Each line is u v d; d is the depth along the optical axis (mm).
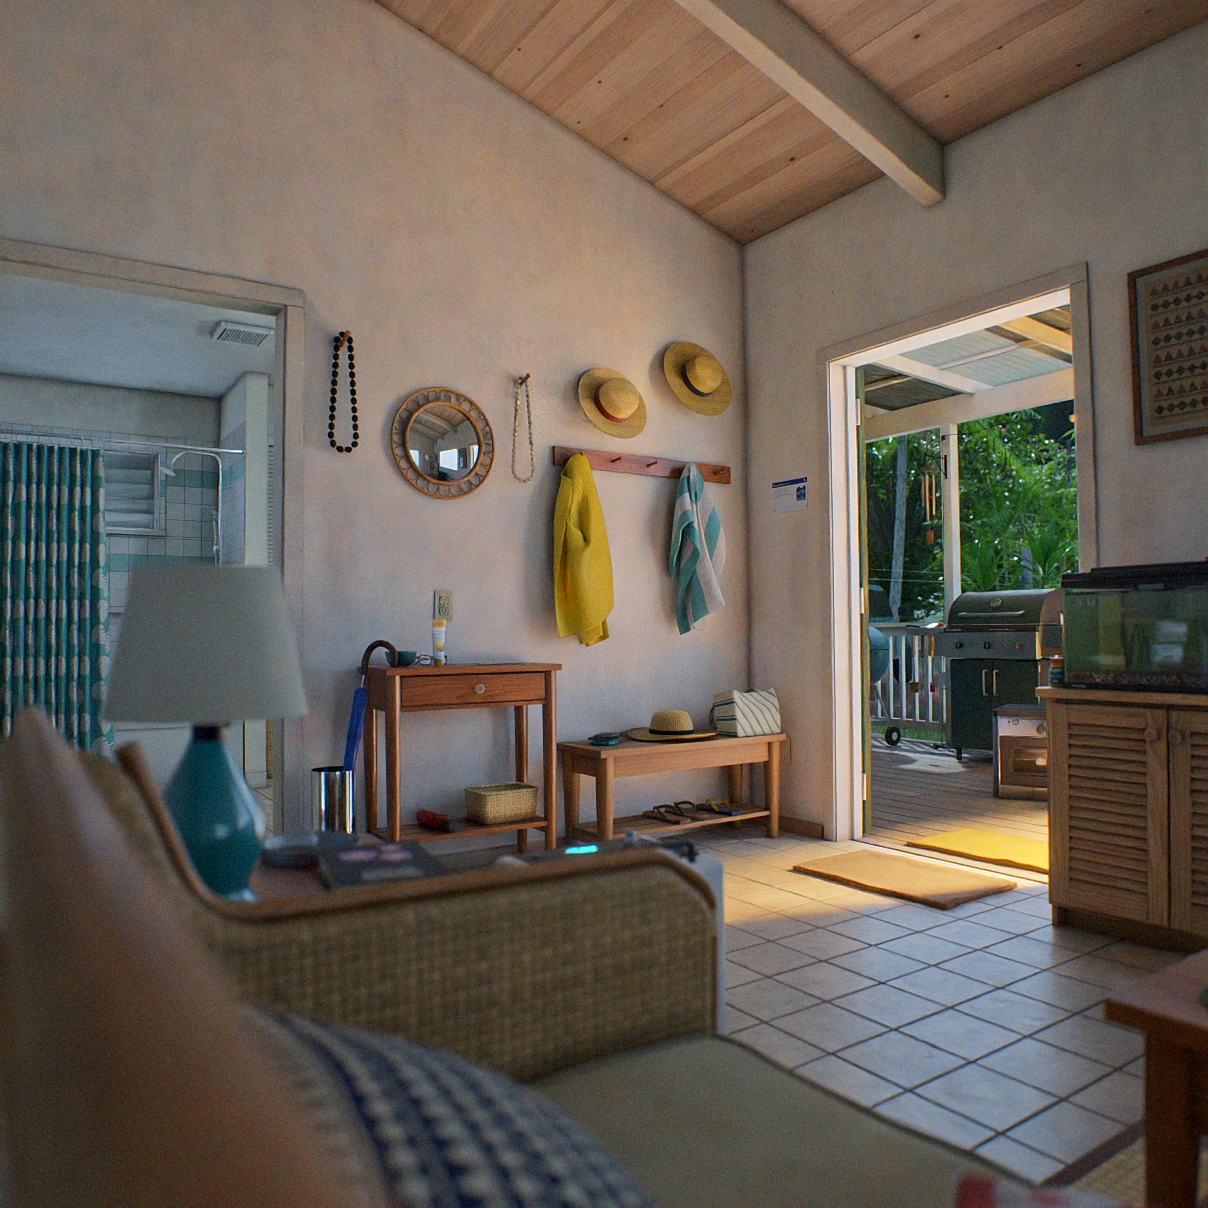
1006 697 5997
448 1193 504
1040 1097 1736
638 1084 1000
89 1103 156
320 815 3070
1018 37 2952
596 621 3768
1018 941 2631
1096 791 2627
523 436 3767
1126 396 2935
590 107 3770
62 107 2865
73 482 4878
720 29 2977
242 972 894
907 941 2656
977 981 2337
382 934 974
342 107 3381
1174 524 2809
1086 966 2418
